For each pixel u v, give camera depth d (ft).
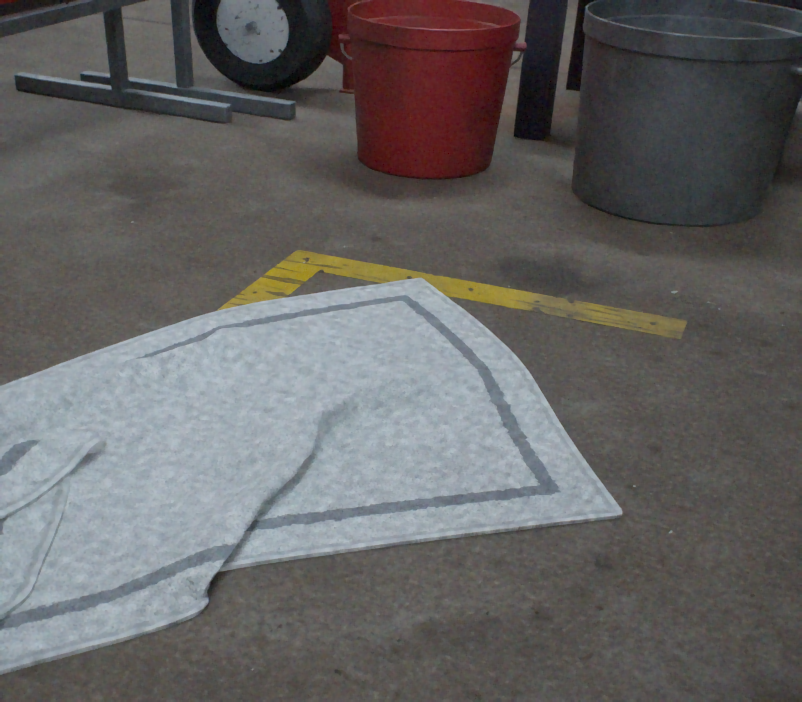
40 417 2.963
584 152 4.798
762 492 2.896
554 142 5.730
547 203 4.872
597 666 2.292
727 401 3.327
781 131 4.569
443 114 4.896
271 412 3.123
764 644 2.378
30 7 5.083
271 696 2.176
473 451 2.985
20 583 2.396
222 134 5.592
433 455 2.958
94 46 7.205
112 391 3.137
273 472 2.767
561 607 2.450
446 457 2.952
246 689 2.190
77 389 3.098
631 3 4.976
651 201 4.629
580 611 2.441
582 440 3.086
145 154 5.237
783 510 2.828
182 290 3.871
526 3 9.419
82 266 4.019
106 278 3.933
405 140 4.986
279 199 4.764
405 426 3.086
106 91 5.940
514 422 3.133
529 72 5.587
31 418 2.943
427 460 2.934
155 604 2.366
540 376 3.415
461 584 2.503
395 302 3.831
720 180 4.549
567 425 3.156
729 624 2.429
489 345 3.564
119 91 5.912
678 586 2.535
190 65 5.987
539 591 2.494
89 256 4.105
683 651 2.345
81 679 2.198
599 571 2.569
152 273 3.992
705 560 2.626
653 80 4.353
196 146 5.389
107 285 3.880
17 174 4.889
